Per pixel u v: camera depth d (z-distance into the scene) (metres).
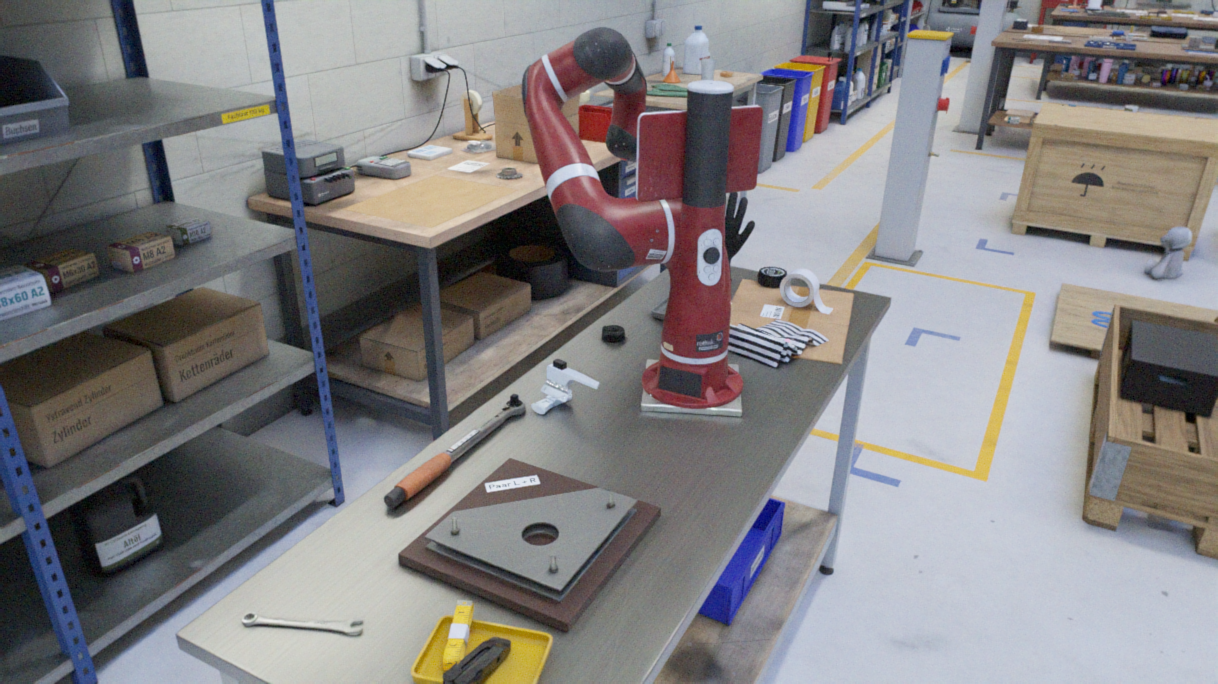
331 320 3.558
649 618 1.242
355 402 3.543
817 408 1.780
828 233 5.538
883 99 9.647
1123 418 3.257
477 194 3.138
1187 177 5.050
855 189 6.443
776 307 2.224
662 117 1.577
